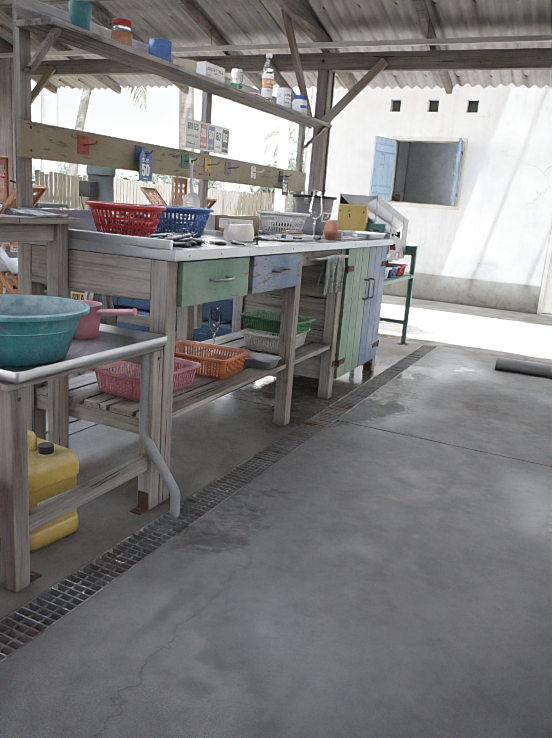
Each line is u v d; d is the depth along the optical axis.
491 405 3.733
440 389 3.994
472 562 2.012
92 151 2.506
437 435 3.152
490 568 1.985
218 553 1.953
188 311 3.232
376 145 7.679
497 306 7.796
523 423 3.444
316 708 1.379
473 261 7.830
